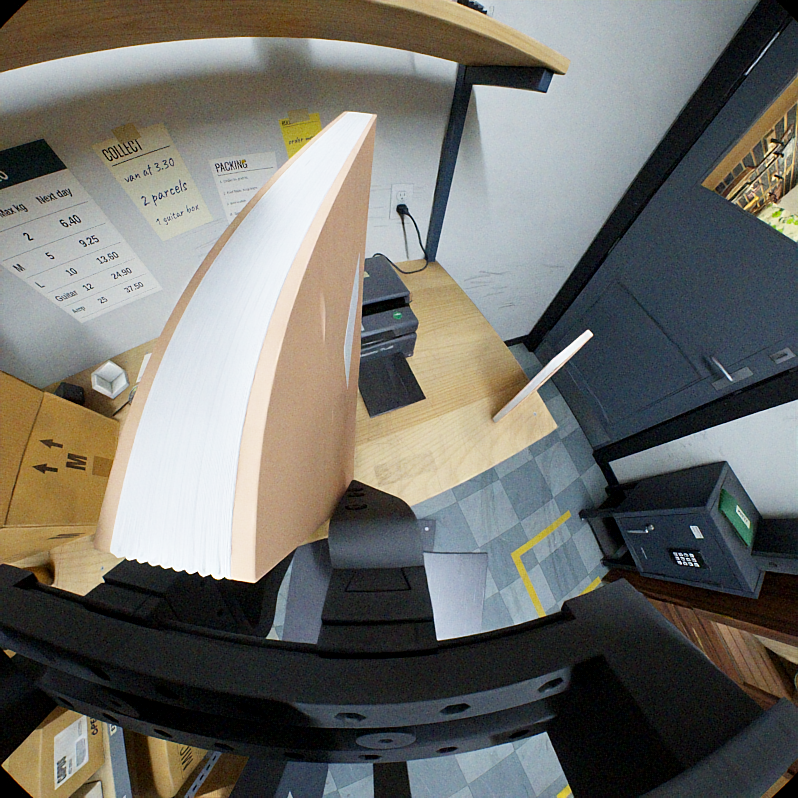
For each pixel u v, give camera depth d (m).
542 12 0.227
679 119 0.434
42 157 0.166
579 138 0.492
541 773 0.557
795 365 0.405
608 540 1.130
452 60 0.263
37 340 0.348
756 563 0.436
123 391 0.462
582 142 0.506
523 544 1.173
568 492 1.330
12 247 0.212
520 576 1.084
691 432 0.784
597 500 1.309
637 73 0.330
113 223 0.296
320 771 0.510
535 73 0.206
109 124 0.188
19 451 0.195
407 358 0.584
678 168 0.520
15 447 0.191
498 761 0.596
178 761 0.354
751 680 0.389
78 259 0.299
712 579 0.517
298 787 0.407
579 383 1.470
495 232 0.802
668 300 0.763
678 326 0.756
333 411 0.062
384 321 0.468
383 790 0.113
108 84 0.154
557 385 1.680
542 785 0.528
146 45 0.144
